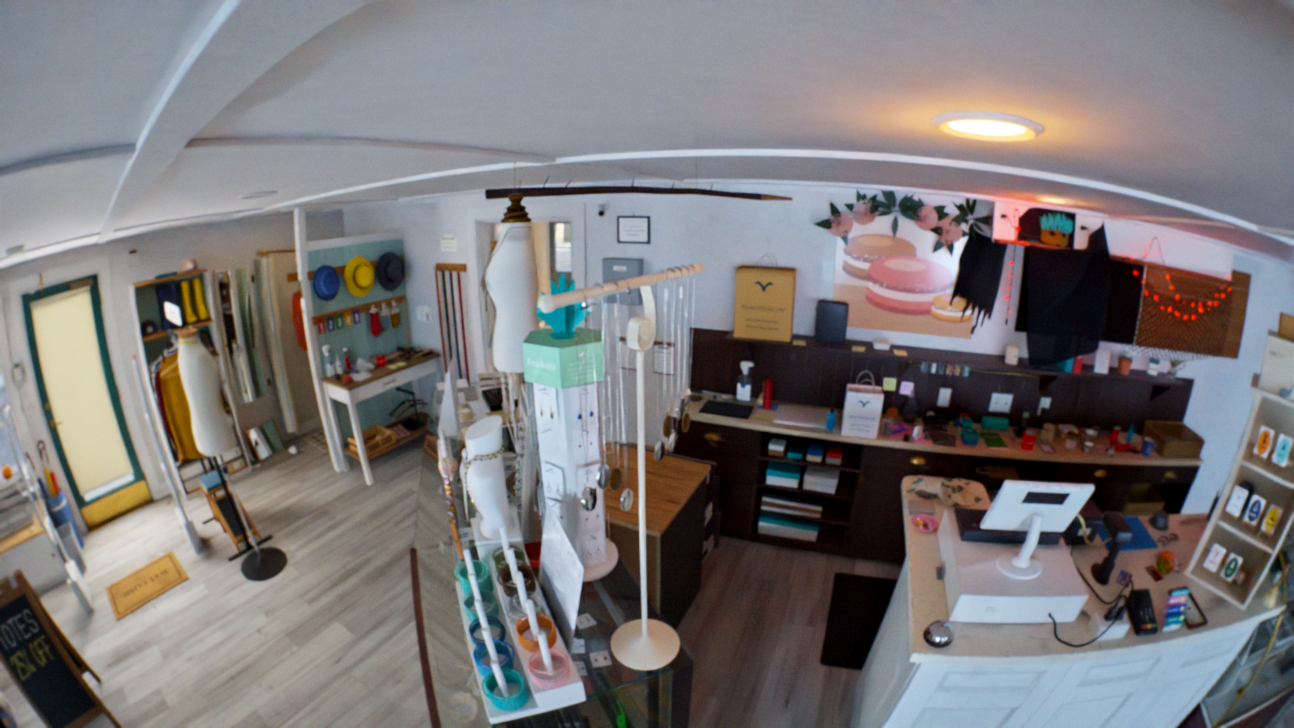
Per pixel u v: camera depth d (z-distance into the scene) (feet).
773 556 9.093
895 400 8.857
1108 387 6.964
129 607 3.956
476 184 8.353
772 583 8.290
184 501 7.976
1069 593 2.712
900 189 7.103
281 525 8.410
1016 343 7.701
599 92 2.090
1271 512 1.608
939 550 4.121
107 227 3.434
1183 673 1.887
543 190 4.962
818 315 8.743
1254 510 1.854
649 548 6.143
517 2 1.028
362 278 11.253
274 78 1.170
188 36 0.633
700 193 4.854
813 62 1.524
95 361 5.953
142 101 0.835
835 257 8.762
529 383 3.054
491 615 2.581
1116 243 5.847
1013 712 2.826
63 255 4.721
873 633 6.714
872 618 7.071
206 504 8.215
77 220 2.305
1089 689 2.449
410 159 3.974
